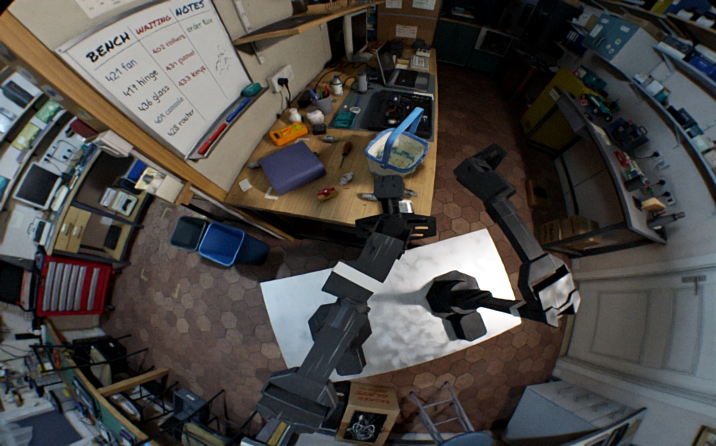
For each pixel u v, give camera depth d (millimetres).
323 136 710
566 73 853
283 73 601
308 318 622
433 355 566
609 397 379
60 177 583
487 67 2084
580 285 1163
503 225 293
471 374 1042
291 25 321
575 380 709
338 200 615
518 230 277
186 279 1310
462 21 1399
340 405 783
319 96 703
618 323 668
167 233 1451
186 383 990
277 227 1108
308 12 409
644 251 589
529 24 1000
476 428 843
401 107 741
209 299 1260
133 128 237
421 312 620
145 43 134
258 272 1330
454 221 1420
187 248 1034
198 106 369
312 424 169
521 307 298
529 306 239
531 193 1416
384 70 750
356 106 763
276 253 1373
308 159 603
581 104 781
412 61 934
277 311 630
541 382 934
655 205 420
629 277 694
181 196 445
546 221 1401
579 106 777
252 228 1441
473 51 1875
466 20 1358
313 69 840
